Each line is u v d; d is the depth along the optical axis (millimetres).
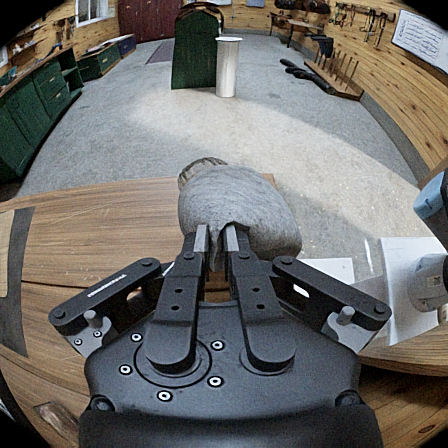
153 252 250
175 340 51
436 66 515
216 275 243
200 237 124
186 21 888
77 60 1457
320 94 1765
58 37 841
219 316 71
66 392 150
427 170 1195
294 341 51
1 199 1089
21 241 239
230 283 109
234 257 104
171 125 1397
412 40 522
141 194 282
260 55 2275
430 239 355
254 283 79
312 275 91
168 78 1779
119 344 55
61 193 278
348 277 992
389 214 1182
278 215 196
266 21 2835
